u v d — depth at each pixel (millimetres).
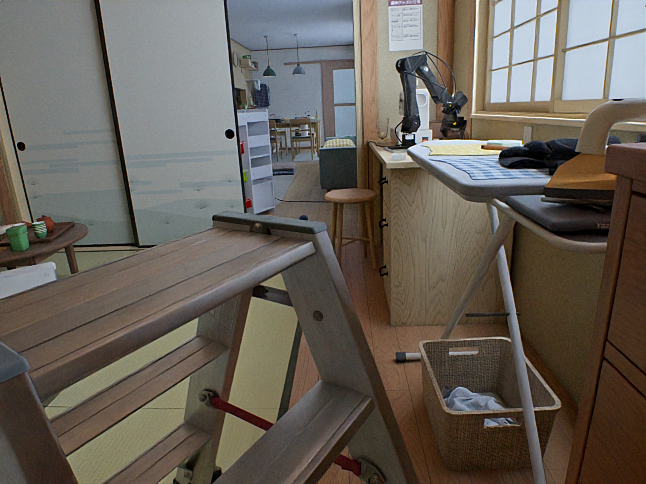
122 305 405
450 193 1664
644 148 343
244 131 3615
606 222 473
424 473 1089
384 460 618
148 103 2826
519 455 1070
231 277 462
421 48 2630
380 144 2411
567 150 716
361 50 2653
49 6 2728
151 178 2978
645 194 365
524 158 806
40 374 297
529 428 961
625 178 377
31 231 2403
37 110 2936
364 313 1977
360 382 601
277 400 1405
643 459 357
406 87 1922
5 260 1965
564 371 1370
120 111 2849
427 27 2595
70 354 322
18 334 356
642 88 1012
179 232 3087
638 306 364
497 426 1038
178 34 2689
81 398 1450
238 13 6222
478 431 1043
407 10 2571
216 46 2701
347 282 2340
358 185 2904
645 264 354
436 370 1363
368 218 2399
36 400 285
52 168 3057
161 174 2966
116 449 1215
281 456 499
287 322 1929
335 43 9598
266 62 10054
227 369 775
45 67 2846
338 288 586
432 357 1351
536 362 1531
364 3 2562
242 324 740
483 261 957
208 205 3017
